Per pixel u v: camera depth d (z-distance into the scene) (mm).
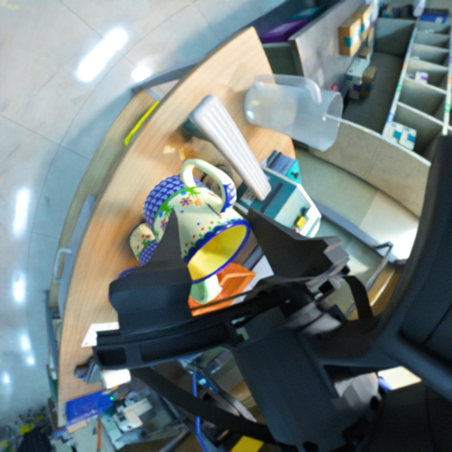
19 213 512
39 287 762
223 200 117
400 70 502
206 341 60
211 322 65
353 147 516
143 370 56
